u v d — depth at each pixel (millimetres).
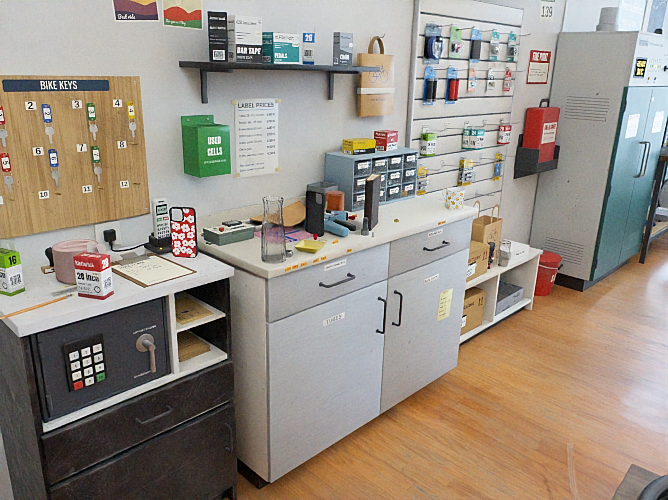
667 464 2259
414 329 2420
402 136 2824
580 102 3738
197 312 1751
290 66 1959
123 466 1600
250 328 1858
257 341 1845
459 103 3065
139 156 1833
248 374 1927
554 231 4049
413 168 2676
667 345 3255
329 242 1986
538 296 3911
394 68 2657
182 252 1786
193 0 1854
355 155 2403
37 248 1689
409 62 2725
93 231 1800
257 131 2168
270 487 2076
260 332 1821
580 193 3862
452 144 3113
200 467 1814
